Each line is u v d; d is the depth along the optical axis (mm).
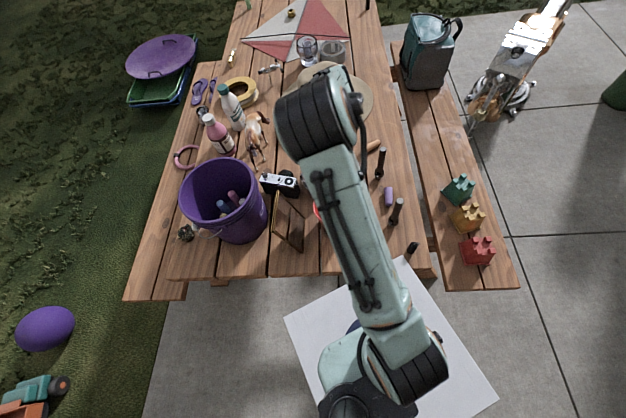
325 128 212
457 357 560
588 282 1288
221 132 833
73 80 2571
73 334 1428
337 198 235
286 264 715
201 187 708
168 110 2213
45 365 1369
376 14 1230
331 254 715
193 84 1622
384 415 375
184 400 1232
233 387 1236
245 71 1131
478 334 1234
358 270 253
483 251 902
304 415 1160
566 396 1099
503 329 1233
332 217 243
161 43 2422
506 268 940
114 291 1518
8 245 1743
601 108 1764
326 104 206
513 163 1638
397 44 1599
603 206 1455
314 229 755
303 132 217
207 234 783
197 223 603
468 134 1697
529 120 1779
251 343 1316
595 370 1129
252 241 757
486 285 921
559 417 1071
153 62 2340
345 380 406
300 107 214
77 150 2093
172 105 2238
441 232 1026
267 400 1199
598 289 1270
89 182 1903
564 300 1263
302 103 213
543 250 1379
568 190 1519
